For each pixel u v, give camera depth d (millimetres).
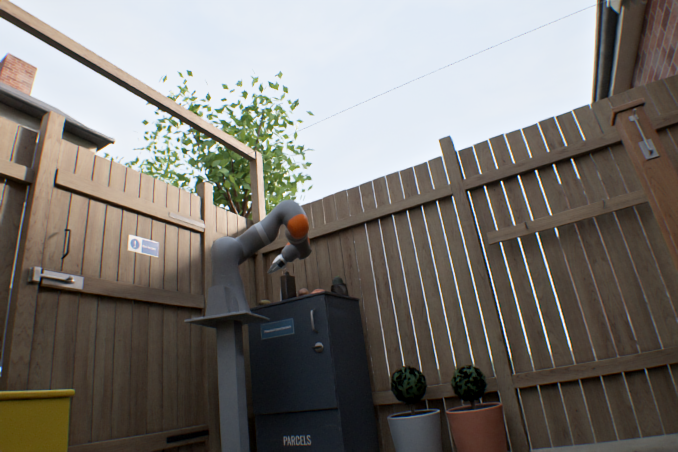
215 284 2100
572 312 2046
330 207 3005
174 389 2130
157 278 2258
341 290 2537
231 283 2095
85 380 1733
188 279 2458
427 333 2400
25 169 1778
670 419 1703
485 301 2247
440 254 2496
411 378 2074
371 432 2251
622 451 1731
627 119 1177
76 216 1930
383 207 2736
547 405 1982
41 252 1709
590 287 2034
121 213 2169
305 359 2195
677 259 1036
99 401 1757
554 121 2360
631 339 1876
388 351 2488
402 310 2518
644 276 1921
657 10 2499
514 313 2190
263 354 2340
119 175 2226
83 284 1840
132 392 1914
